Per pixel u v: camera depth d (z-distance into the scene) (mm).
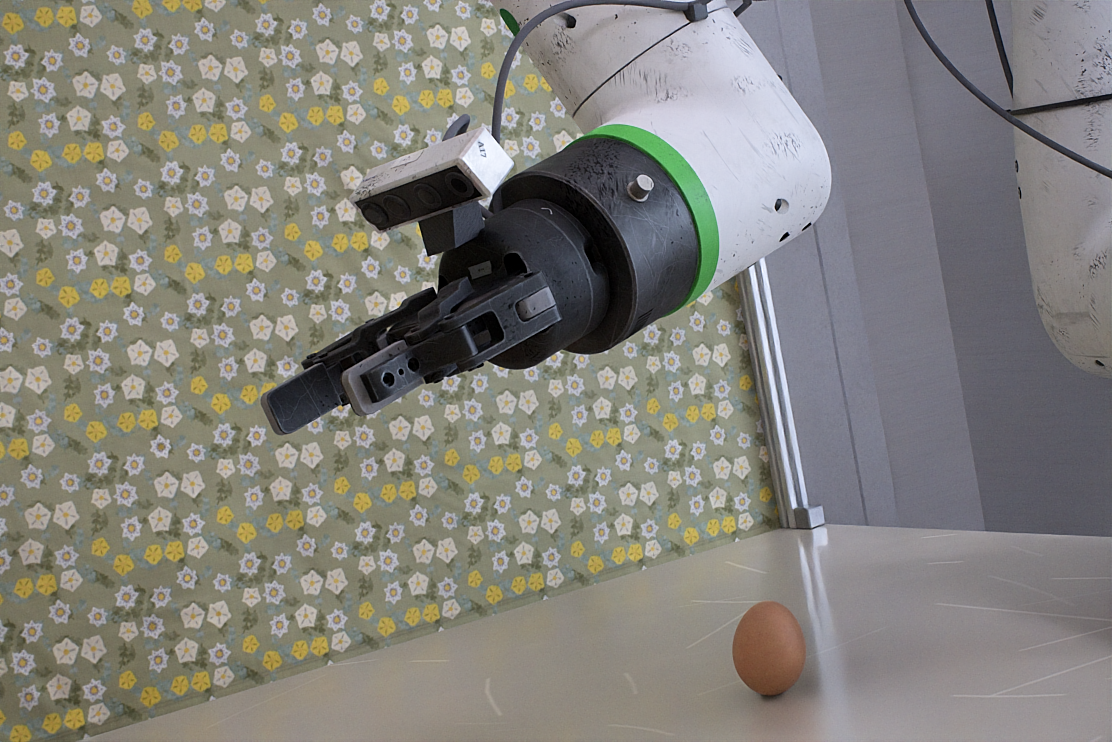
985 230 3576
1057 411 3520
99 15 1597
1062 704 1201
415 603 1721
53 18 1579
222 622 1634
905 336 3642
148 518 1606
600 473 1816
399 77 1727
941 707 1240
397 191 1071
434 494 1733
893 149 3639
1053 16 1461
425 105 1738
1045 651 1322
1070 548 1606
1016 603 1462
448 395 1742
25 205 1564
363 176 1707
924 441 3657
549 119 1800
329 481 1684
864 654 1398
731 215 1136
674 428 1857
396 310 1073
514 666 1553
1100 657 1285
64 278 1577
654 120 1144
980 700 1240
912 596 1542
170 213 1622
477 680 1530
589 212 1090
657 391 1849
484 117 1767
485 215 1125
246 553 1646
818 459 3379
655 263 1099
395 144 1723
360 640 1694
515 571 1770
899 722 1225
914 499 3643
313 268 1682
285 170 1672
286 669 1661
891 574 1631
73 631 1573
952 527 3683
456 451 1744
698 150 1133
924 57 3615
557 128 1803
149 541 1606
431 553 1730
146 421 1607
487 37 1771
